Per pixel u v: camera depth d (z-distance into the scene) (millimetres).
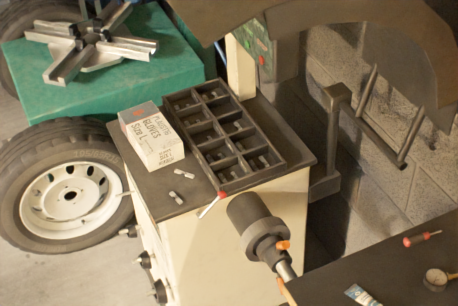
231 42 1985
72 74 2508
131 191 2170
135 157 1958
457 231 1588
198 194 1832
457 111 1556
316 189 2046
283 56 1682
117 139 2022
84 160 2416
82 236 2673
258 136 1984
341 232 2469
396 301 1451
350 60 1959
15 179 2317
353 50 1922
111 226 2698
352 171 2198
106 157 2437
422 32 1202
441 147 1665
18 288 2612
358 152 2109
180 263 1981
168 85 2632
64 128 2381
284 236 1829
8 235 2477
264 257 1774
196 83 2691
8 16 3071
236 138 1977
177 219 1839
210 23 1030
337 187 2091
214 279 2120
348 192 2285
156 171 1909
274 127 2028
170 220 1828
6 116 3432
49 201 2513
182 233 1890
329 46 2055
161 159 1899
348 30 1912
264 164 1894
